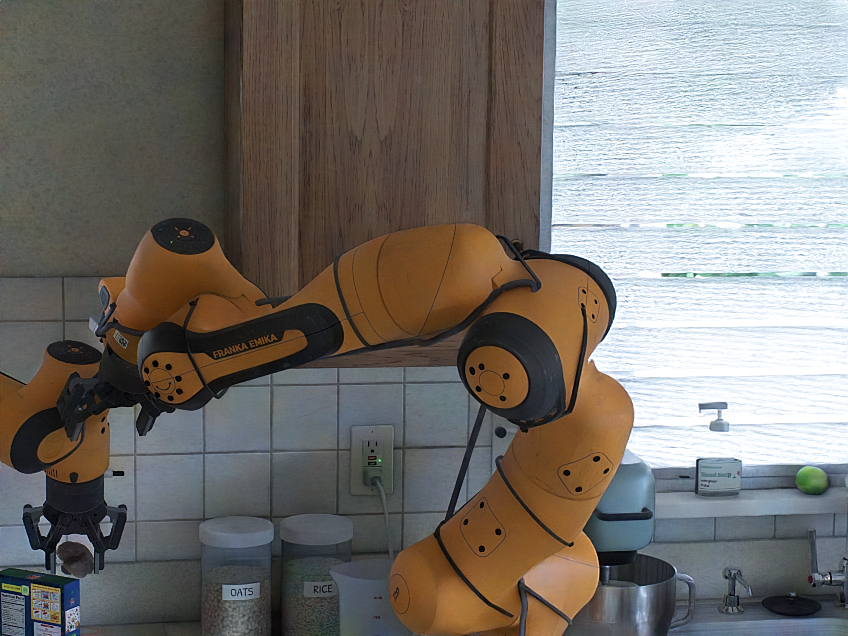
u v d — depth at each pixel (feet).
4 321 8.789
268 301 6.296
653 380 9.684
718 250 9.528
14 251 8.778
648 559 8.176
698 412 9.631
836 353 9.989
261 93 7.840
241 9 7.825
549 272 5.721
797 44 9.457
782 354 9.679
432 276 5.639
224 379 5.998
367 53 7.909
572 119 9.571
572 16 9.494
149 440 9.006
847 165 9.606
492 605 6.047
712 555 9.630
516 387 5.428
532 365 5.399
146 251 6.240
